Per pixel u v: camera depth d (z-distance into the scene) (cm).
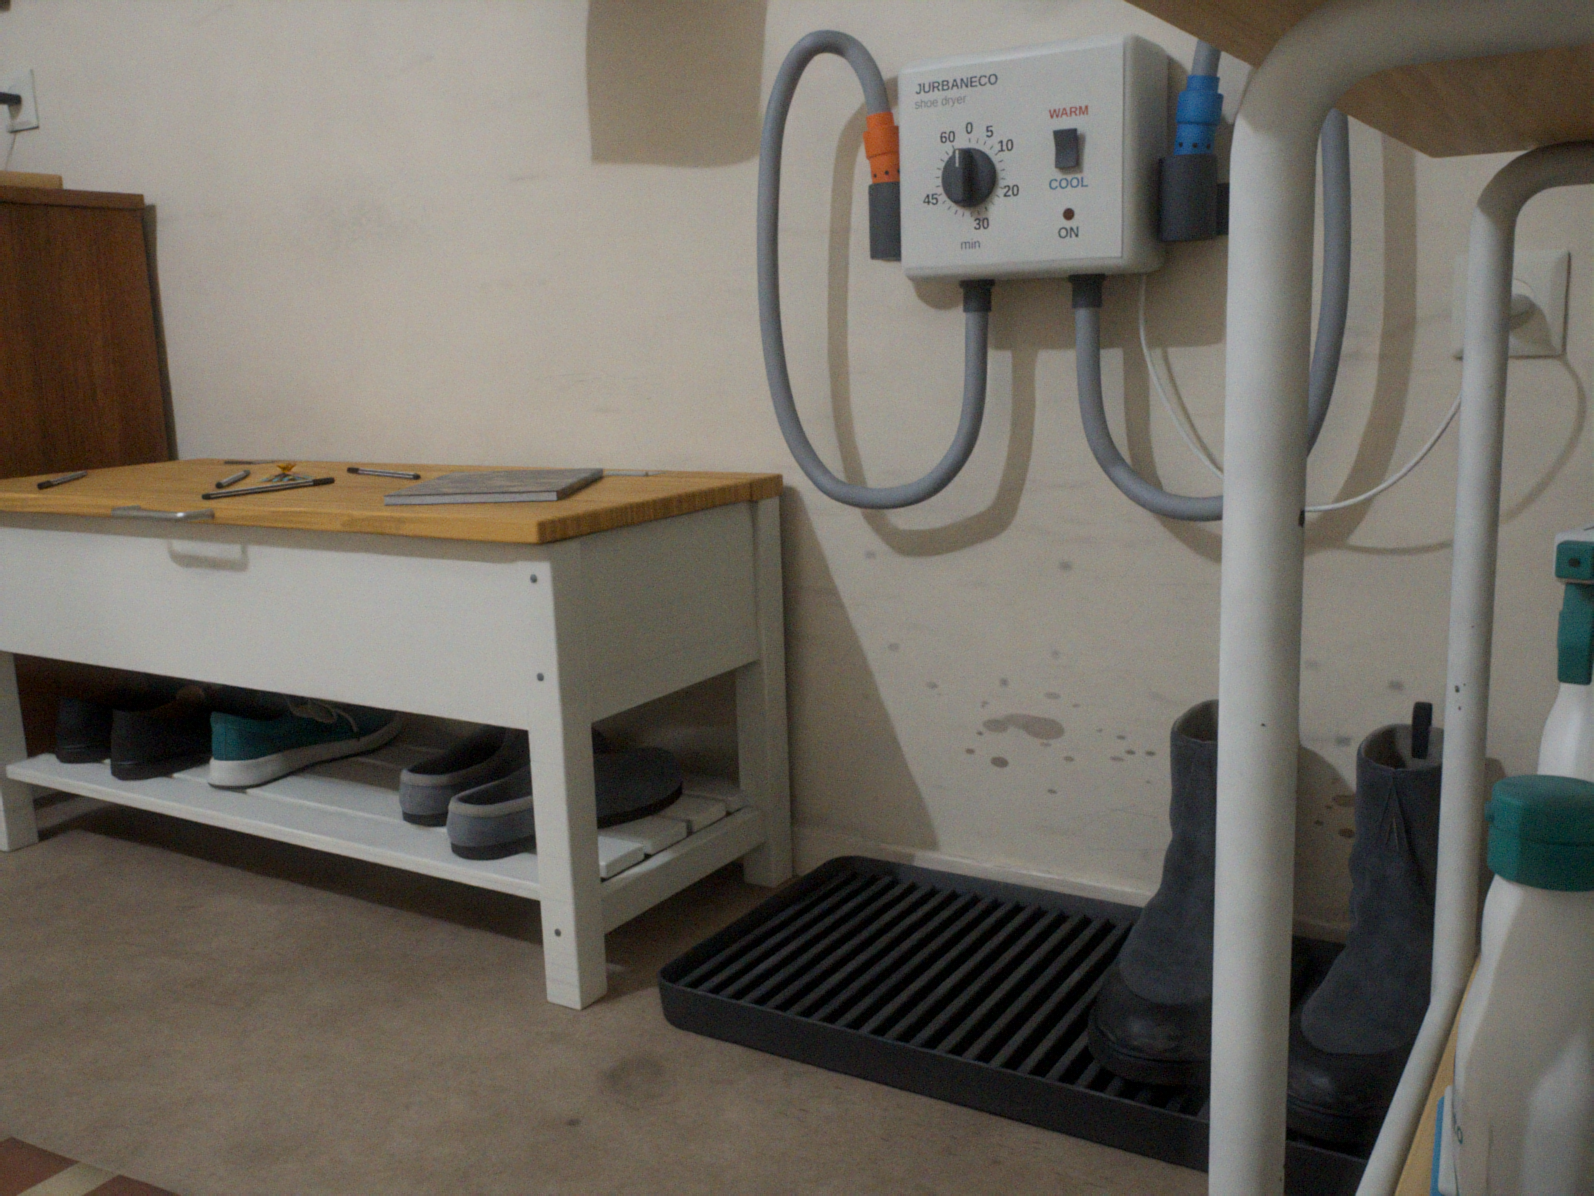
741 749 162.8
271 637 150.5
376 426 192.6
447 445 186.5
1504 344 77.3
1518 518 122.8
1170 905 121.8
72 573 167.2
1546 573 122.4
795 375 157.5
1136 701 143.6
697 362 163.9
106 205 201.5
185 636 158.2
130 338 207.3
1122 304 137.3
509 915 158.9
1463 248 121.4
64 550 167.3
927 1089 117.9
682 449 167.1
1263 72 37.0
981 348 139.0
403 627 139.9
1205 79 123.7
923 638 154.9
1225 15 40.6
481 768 157.5
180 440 214.7
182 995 142.0
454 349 182.9
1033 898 149.6
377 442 193.1
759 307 147.5
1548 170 74.4
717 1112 117.4
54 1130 118.1
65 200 196.5
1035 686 149.0
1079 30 134.9
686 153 159.8
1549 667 123.6
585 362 172.3
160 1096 122.9
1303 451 38.7
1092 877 149.5
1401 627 129.3
